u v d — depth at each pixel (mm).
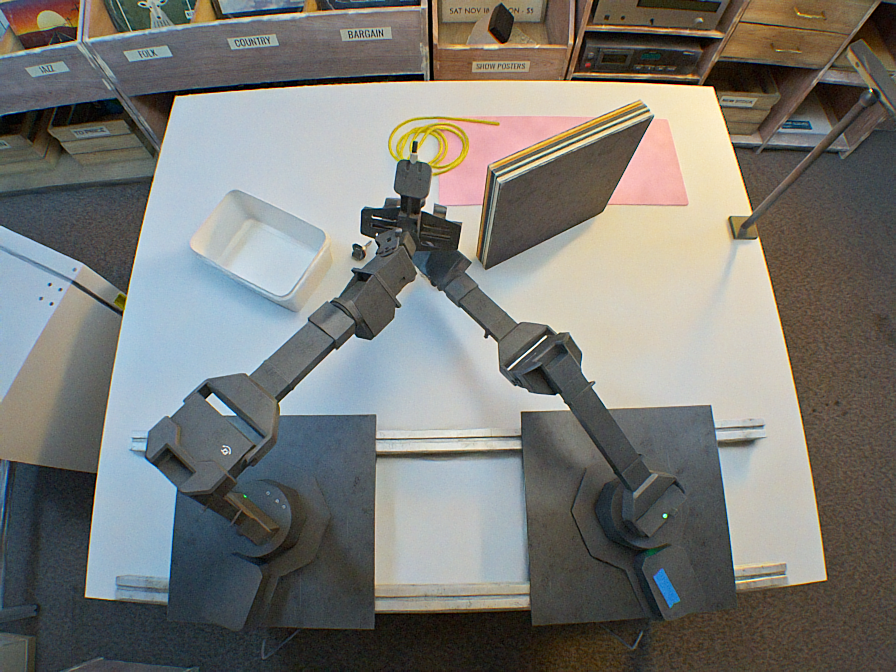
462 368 998
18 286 956
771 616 1494
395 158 1156
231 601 767
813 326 1827
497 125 1191
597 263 1072
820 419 1708
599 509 832
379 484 926
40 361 943
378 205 1122
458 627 1507
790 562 867
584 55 1630
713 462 888
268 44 1393
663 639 1484
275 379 535
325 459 896
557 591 821
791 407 966
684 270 1067
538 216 950
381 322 617
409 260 640
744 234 1083
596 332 1021
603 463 882
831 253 1933
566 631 1499
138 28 1441
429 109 1213
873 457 1657
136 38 1322
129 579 828
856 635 1457
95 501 911
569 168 833
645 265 1071
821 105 2097
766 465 929
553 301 1044
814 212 1998
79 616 1498
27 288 954
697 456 892
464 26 1852
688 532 849
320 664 1469
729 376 989
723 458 935
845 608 1490
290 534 793
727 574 823
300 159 1166
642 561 792
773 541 881
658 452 896
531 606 814
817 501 1613
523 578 870
